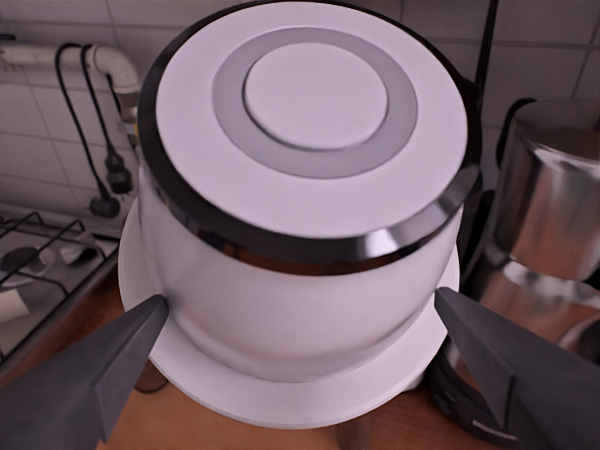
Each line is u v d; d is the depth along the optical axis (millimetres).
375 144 111
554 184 344
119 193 692
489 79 505
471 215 383
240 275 111
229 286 115
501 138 483
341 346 134
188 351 170
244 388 165
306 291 111
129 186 695
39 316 642
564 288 391
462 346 128
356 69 121
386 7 494
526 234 384
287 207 102
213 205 101
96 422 100
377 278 112
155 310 140
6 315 630
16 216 855
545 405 89
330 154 109
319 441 528
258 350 136
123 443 532
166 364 167
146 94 117
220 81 117
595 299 378
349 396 167
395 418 549
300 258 99
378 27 135
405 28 139
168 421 554
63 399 92
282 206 102
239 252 102
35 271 718
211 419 554
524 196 372
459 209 117
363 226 102
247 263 105
